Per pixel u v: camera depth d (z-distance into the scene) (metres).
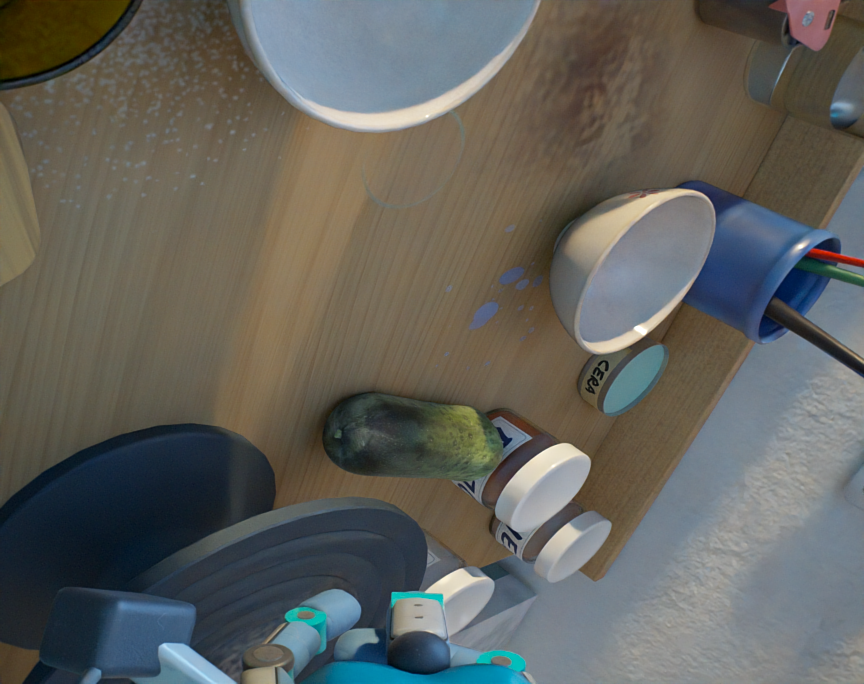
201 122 0.326
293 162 0.369
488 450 0.541
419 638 0.204
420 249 0.461
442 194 0.446
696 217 0.541
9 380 0.338
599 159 0.521
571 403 0.707
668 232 0.561
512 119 0.446
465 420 0.537
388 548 0.406
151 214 0.337
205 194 0.348
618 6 0.446
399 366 0.514
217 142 0.337
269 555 0.341
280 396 0.458
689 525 0.785
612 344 0.556
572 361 0.662
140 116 0.308
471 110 0.421
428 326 0.508
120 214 0.327
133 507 0.402
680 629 0.802
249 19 0.246
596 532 0.720
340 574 0.391
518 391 0.633
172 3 0.289
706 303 0.584
